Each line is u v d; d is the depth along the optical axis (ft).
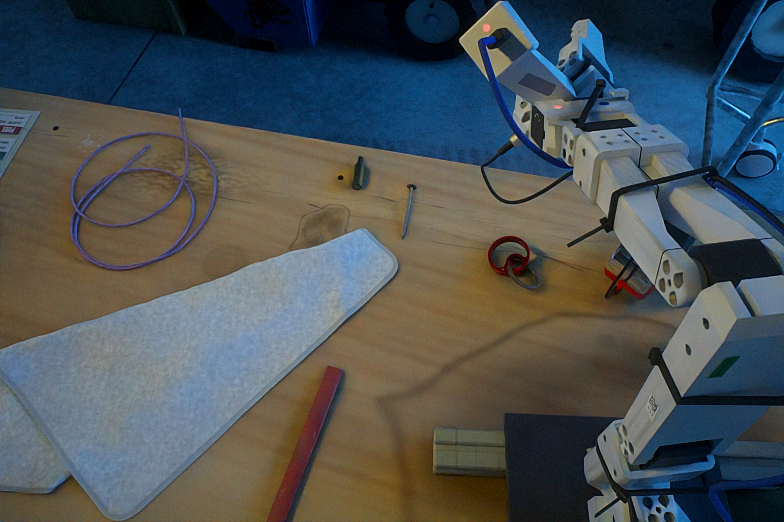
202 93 6.490
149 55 6.843
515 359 1.734
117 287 1.900
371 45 6.823
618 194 0.998
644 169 1.076
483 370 1.719
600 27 6.872
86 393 1.703
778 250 0.837
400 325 1.801
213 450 1.622
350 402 1.681
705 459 1.117
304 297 1.826
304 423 1.653
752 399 0.848
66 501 1.564
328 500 1.546
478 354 1.745
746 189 5.600
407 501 1.539
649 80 6.396
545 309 1.816
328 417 1.660
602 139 1.102
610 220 1.030
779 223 0.957
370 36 6.906
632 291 1.742
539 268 1.892
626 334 1.765
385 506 1.534
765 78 6.195
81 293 1.892
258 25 6.554
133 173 2.147
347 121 6.208
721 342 0.738
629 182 1.019
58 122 2.293
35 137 2.255
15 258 1.969
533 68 1.243
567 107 1.271
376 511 1.529
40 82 6.657
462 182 2.082
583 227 1.969
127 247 1.979
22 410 1.692
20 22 7.229
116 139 2.217
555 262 1.902
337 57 6.732
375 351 1.760
